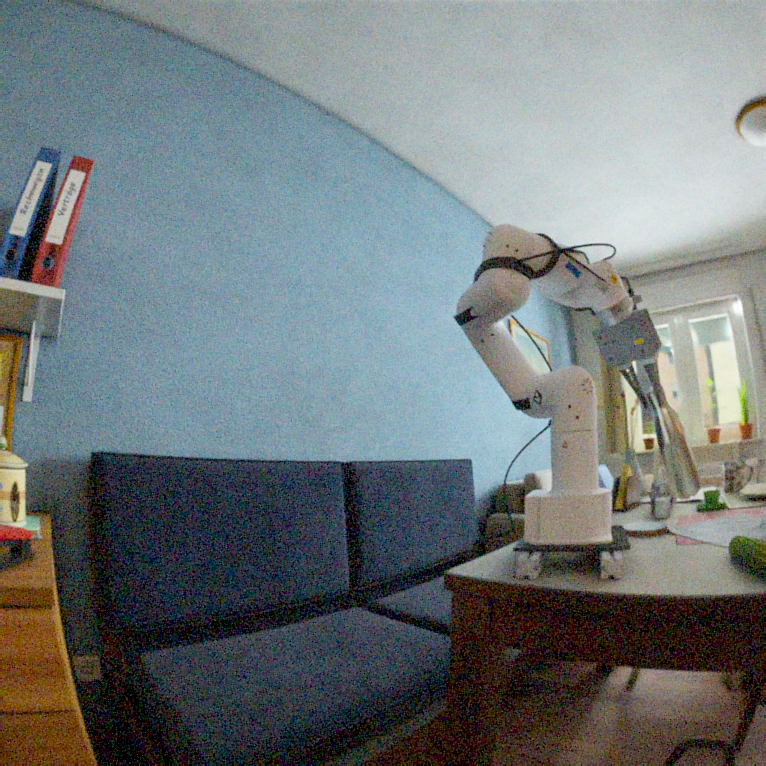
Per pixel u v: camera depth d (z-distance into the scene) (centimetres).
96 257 90.8
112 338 93.4
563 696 106.0
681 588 35.0
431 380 189.8
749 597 26.7
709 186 180.5
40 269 57.5
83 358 87.0
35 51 67.8
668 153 164.0
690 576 37.8
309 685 66.7
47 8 66.0
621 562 43.9
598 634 40.3
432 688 73.5
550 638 44.7
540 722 93.1
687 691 84.5
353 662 79.2
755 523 52.1
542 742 82.2
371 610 118.4
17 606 30.2
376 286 171.1
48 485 75.9
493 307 61.8
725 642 28.3
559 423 60.3
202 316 114.0
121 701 59.2
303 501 117.0
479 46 123.0
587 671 119.7
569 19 101.1
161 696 54.0
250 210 129.7
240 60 127.5
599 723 84.6
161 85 104.5
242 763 41.6
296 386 135.9
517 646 47.7
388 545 136.5
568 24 103.7
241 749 43.7
